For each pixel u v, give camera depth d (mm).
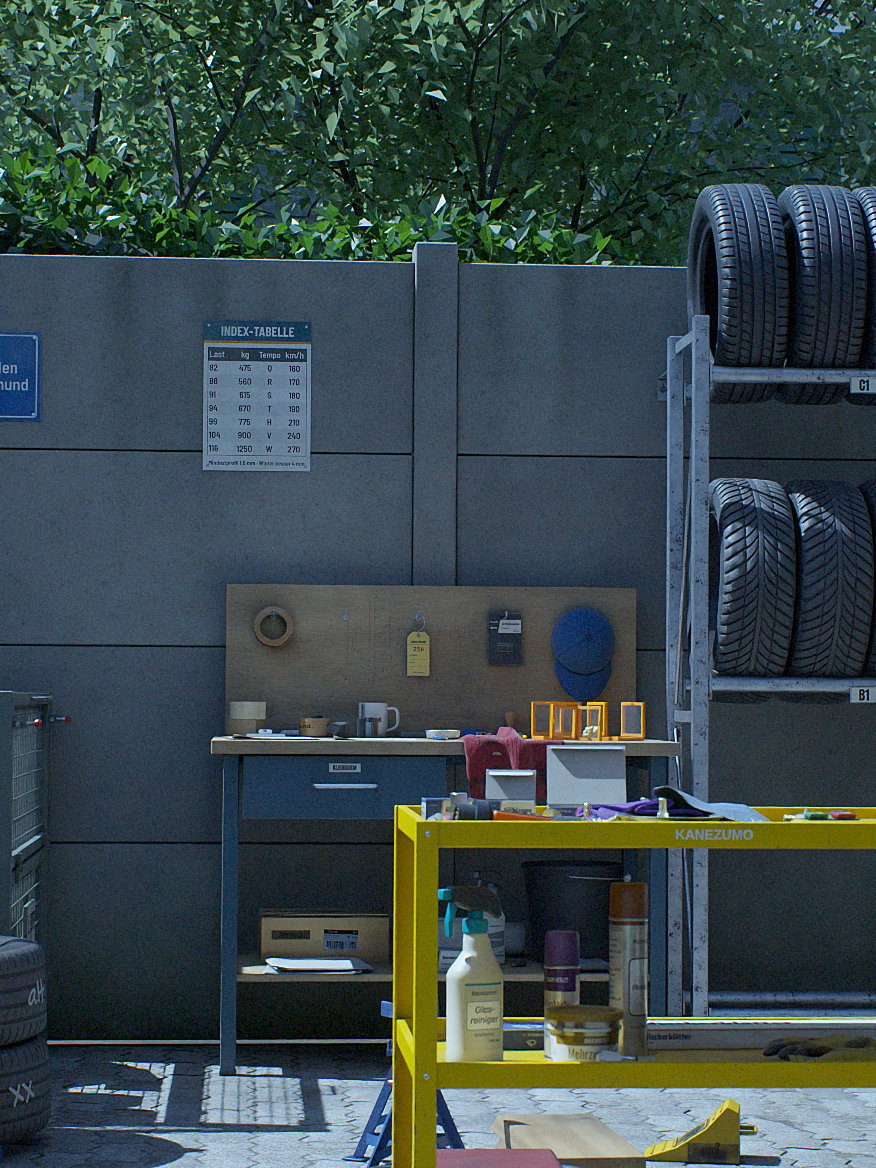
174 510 7363
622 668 7355
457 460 7426
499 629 7310
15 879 6175
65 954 7292
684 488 7468
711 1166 5472
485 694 7324
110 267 7377
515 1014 7375
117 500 7352
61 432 7349
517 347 7450
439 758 6764
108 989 7297
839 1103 6319
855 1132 5900
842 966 7446
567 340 7461
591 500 7448
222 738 6914
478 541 7420
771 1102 6335
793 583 6733
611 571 7444
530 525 7433
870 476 7508
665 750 6780
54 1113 6092
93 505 7347
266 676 7283
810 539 6767
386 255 9177
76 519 7342
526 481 7437
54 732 7314
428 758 6761
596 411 7459
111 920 7305
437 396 7410
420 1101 3485
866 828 3546
